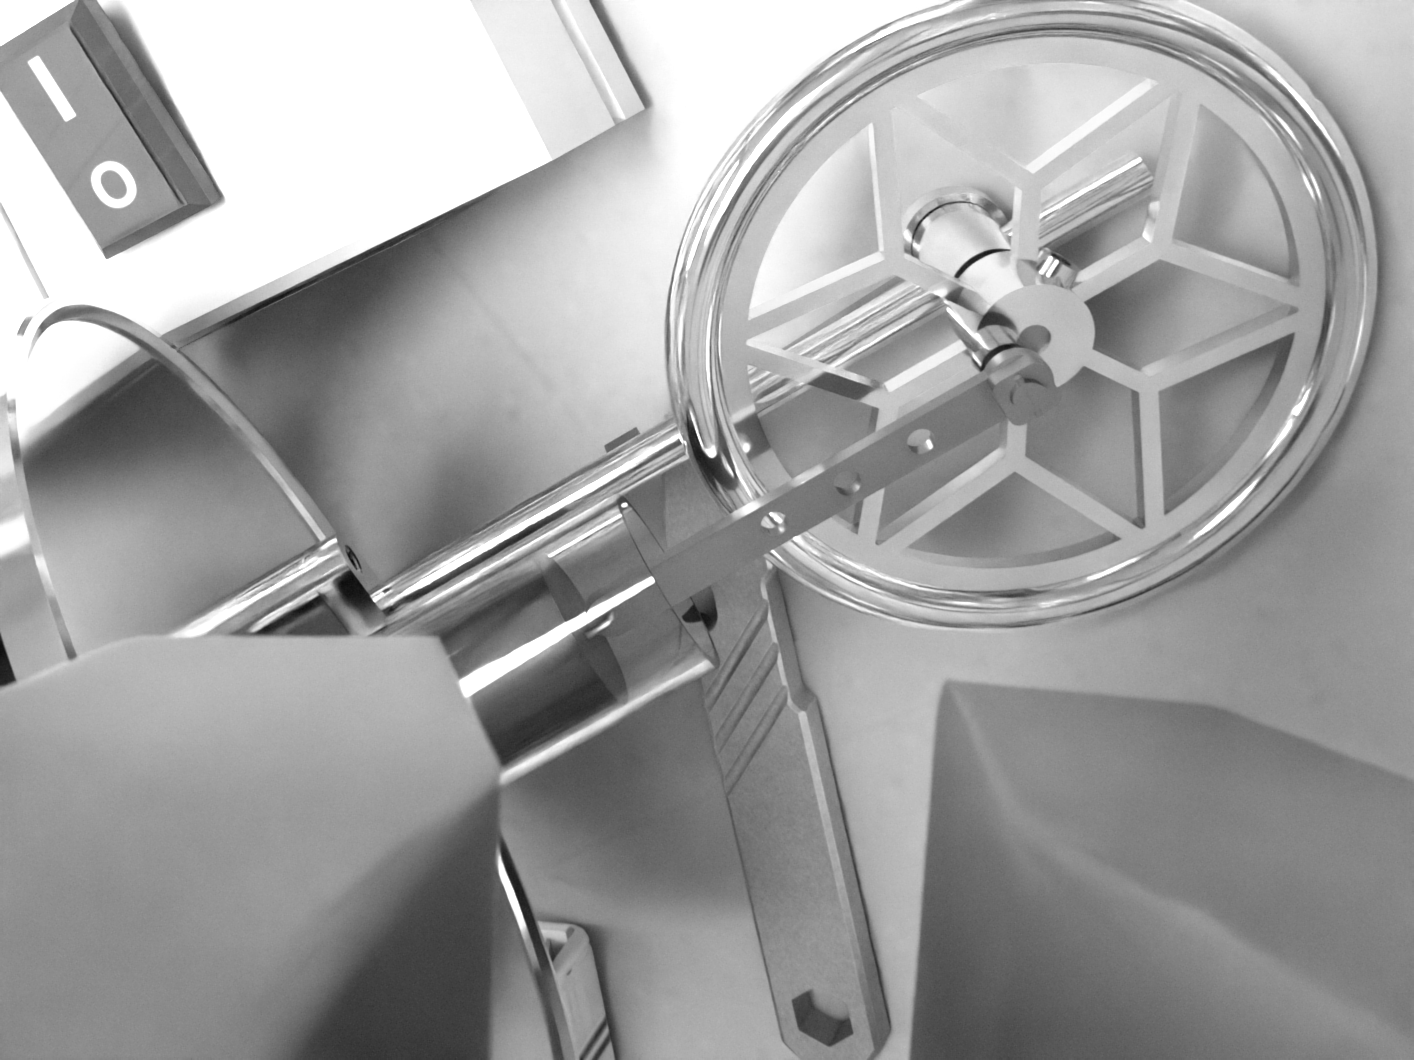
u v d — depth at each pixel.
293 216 0.233
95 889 0.063
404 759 0.078
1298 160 0.200
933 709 0.243
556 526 0.223
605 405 0.254
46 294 0.254
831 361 0.218
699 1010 0.266
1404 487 0.214
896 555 0.212
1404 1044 0.056
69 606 0.179
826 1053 0.253
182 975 0.057
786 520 0.202
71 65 0.233
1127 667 0.231
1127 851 0.071
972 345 0.203
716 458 0.206
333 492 0.275
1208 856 0.071
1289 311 0.206
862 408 0.239
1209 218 0.218
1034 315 0.201
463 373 0.263
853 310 0.229
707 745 0.257
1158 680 0.230
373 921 0.065
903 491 0.239
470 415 0.263
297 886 0.064
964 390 0.197
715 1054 0.266
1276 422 0.209
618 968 0.270
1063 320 0.202
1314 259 0.204
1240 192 0.216
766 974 0.255
